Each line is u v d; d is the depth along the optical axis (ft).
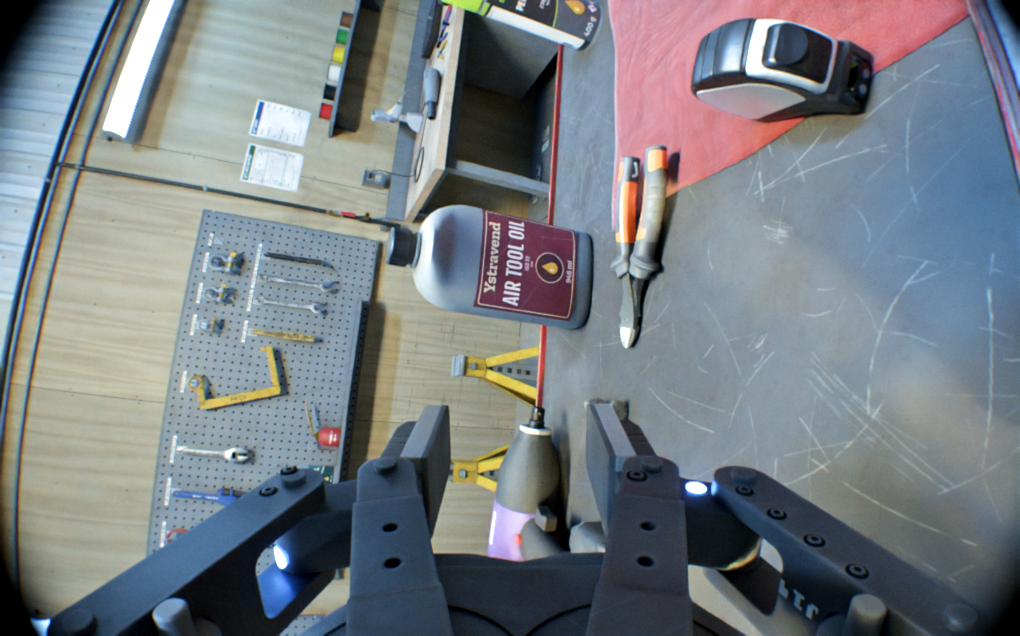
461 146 9.612
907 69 0.860
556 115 2.409
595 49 2.143
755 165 1.213
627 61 1.861
